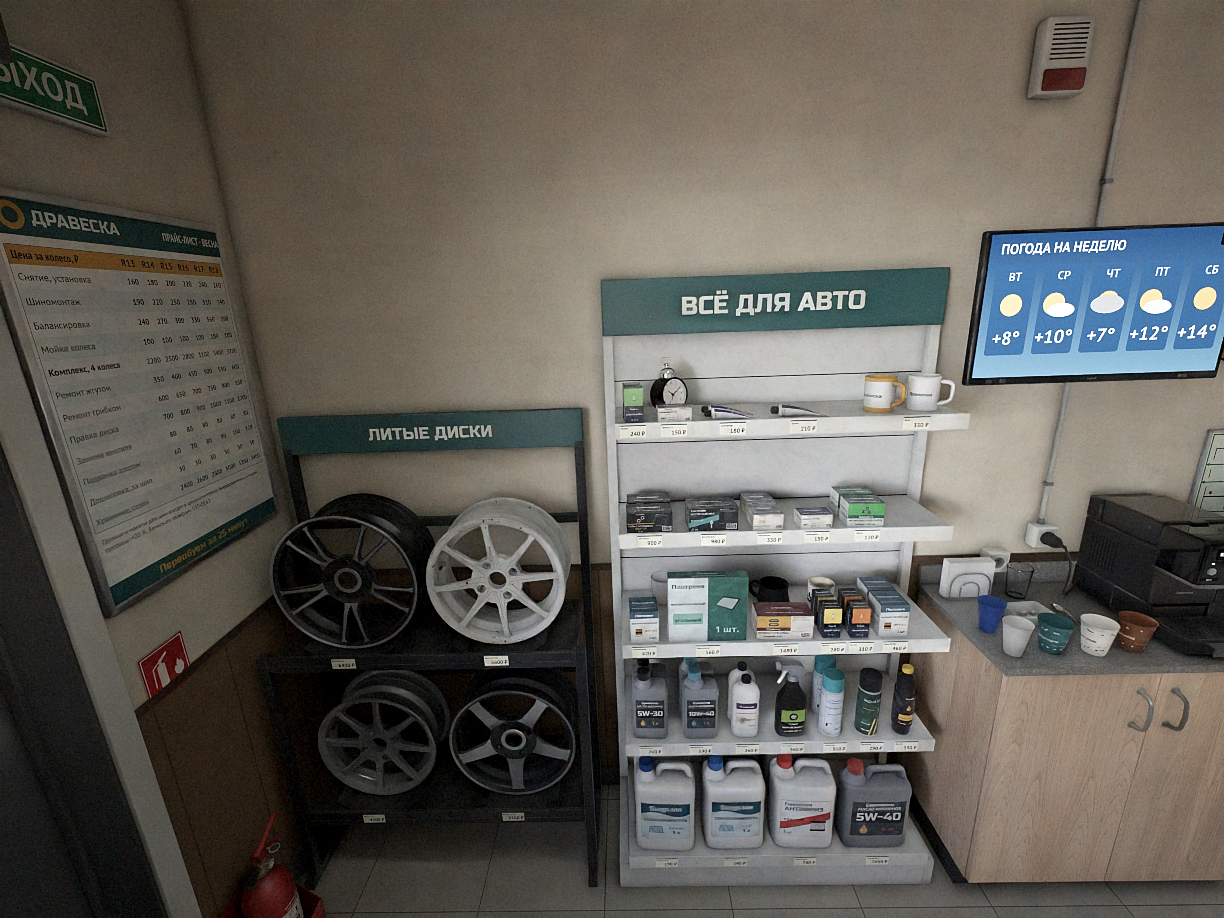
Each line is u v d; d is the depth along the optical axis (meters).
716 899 1.743
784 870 1.760
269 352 1.731
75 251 1.156
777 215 1.599
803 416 1.491
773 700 1.845
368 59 1.506
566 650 1.592
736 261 1.635
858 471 1.767
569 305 1.677
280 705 1.670
